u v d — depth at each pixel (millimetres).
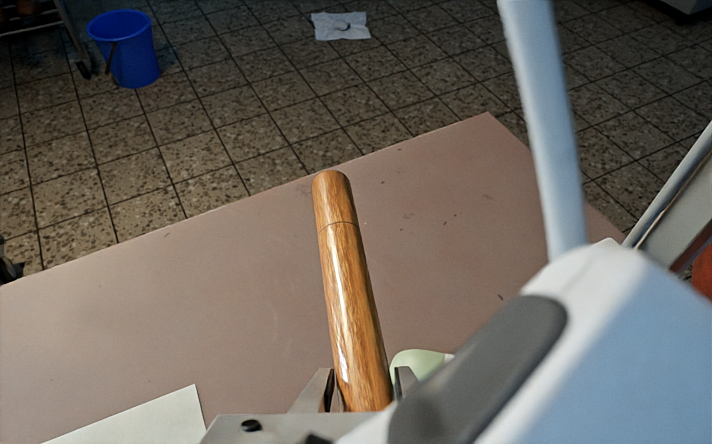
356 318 246
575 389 52
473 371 67
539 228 597
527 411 52
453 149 686
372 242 582
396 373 231
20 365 482
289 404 460
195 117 2184
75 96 2275
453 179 649
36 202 1858
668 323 55
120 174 1955
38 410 455
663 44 2600
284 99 2271
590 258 65
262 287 541
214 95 2287
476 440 53
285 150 2051
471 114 2212
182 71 2408
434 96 2294
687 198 292
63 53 2502
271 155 2031
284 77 2381
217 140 2088
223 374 478
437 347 498
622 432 52
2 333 503
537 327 61
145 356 489
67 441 436
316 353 493
